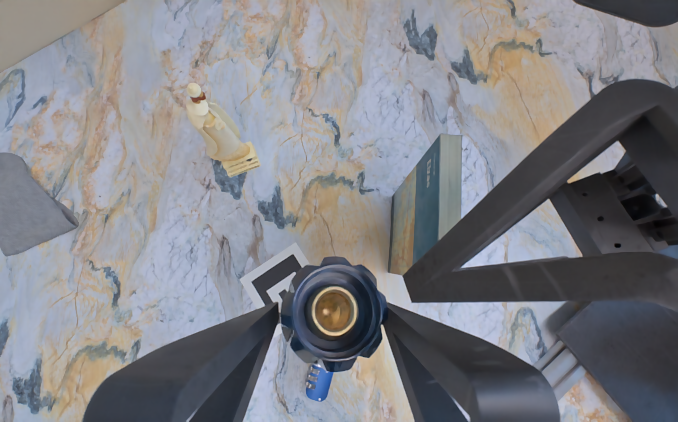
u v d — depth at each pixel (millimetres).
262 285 390
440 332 92
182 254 397
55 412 357
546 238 406
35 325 377
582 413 362
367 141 434
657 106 57
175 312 382
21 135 431
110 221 406
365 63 461
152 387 61
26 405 358
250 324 101
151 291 387
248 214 409
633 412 330
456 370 69
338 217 410
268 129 436
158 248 399
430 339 87
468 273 82
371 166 426
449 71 459
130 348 372
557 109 447
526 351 376
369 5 483
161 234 403
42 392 361
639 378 337
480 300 78
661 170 63
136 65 456
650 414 330
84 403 359
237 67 457
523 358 374
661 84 57
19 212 399
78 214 407
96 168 421
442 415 91
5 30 417
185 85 450
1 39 422
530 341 378
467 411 65
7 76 450
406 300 387
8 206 399
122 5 479
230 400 93
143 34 468
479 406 61
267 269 394
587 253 123
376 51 465
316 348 112
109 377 62
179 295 386
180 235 403
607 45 472
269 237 403
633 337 346
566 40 473
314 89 451
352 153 429
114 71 454
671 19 106
